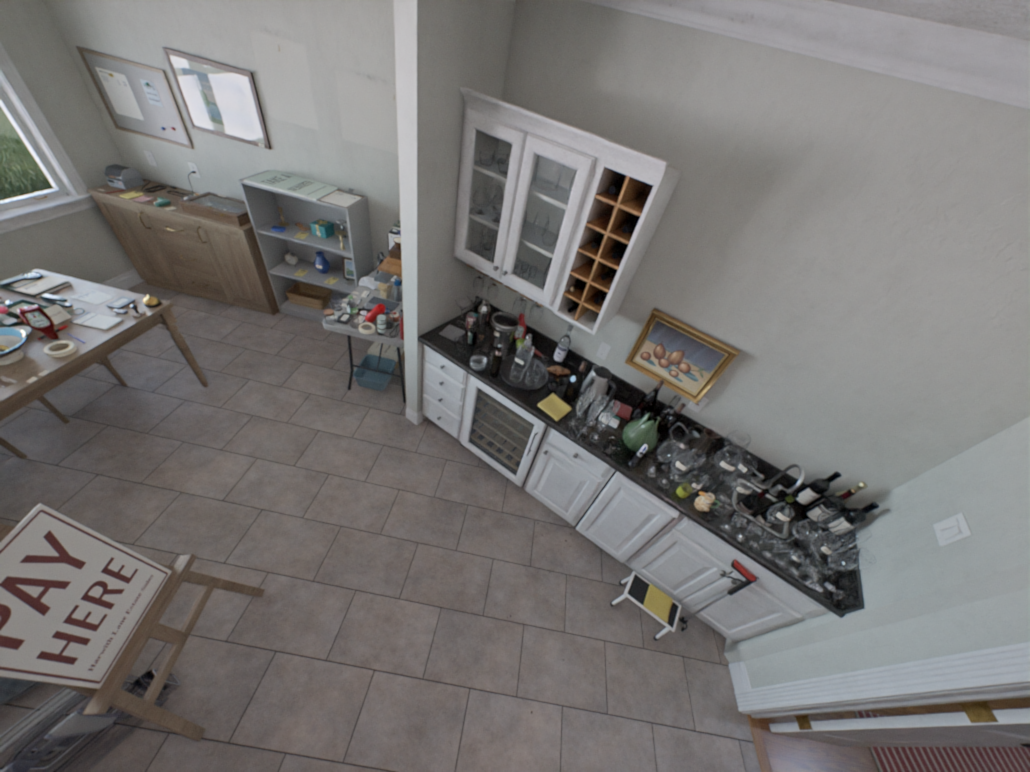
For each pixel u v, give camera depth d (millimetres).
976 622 1206
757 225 1530
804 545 1806
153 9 2379
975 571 1227
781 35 1222
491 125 1626
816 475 1930
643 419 1897
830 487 1920
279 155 2898
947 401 1476
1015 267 1205
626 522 2116
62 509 2007
